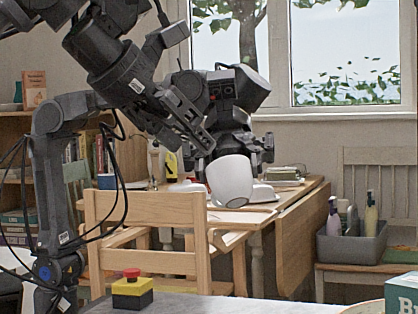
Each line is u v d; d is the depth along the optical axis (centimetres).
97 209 200.2
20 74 385.4
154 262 196.7
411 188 319.7
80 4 82.2
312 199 292.3
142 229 228.1
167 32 88.6
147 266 197.6
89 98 123.5
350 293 334.3
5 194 374.8
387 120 320.3
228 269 354.7
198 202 188.4
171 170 322.1
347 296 335.0
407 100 324.5
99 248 202.8
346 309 127.6
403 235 323.0
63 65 375.5
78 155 344.5
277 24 342.0
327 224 289.4
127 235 219.3
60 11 81.8
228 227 221.8
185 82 114.6
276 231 246.4
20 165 375.0
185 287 219.2
